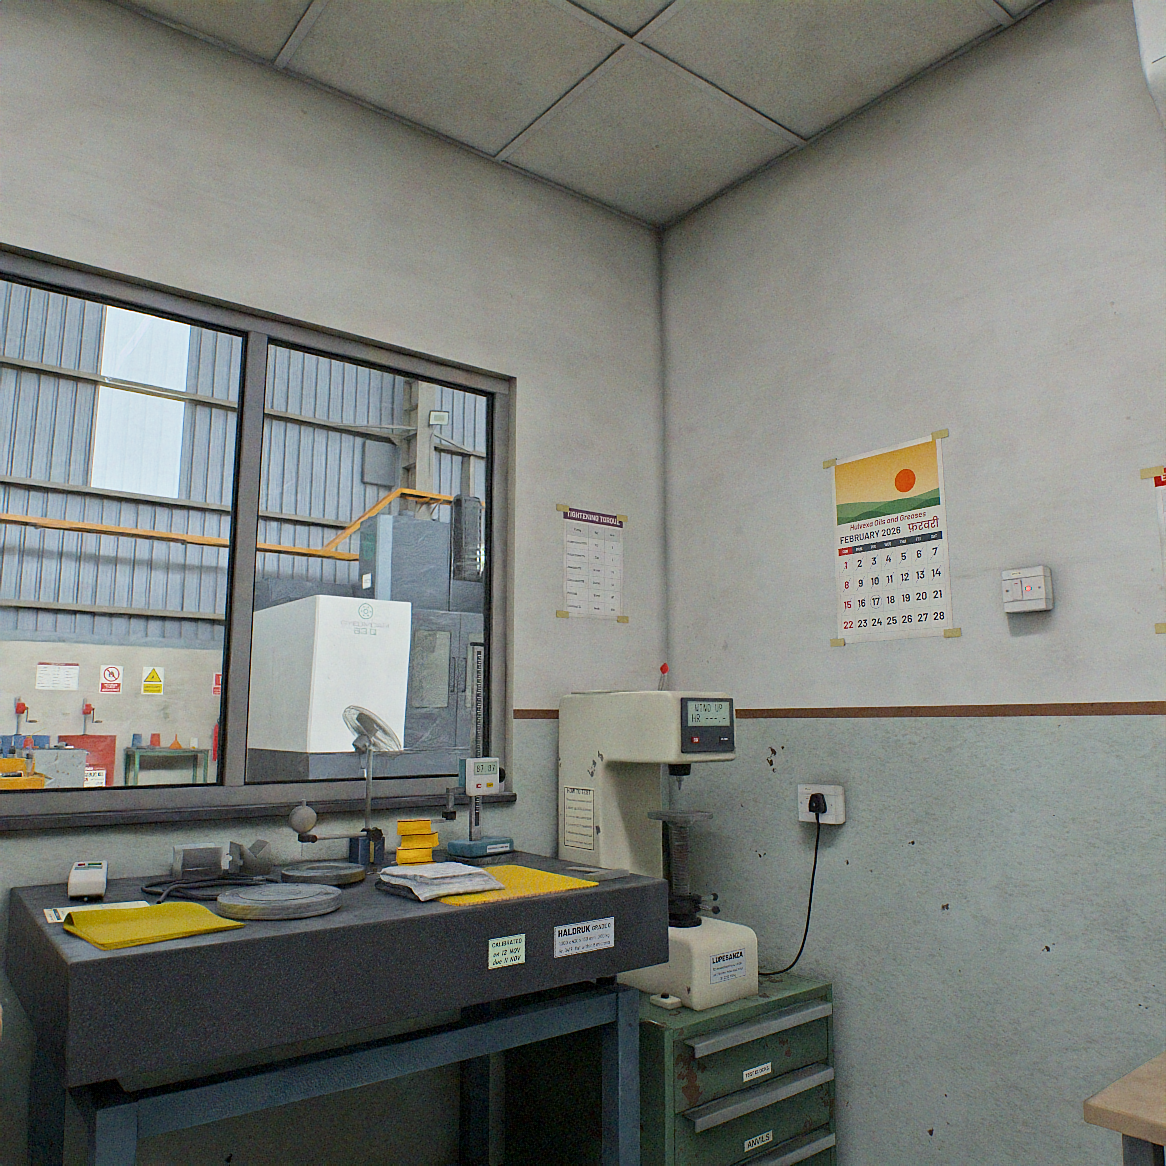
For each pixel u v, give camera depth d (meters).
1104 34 1.804
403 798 2.095
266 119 2.086
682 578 2.640
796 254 2.407
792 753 2.272
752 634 2.411
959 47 2.049
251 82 2.073
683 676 2.600
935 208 2.086
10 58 1.761
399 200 2.283
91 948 1.173
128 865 1.731
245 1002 1.222
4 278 1.770
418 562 10.276
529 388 2.467
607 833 2.169
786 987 2.037
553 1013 1.567
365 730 7.964
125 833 1.735
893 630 2.077
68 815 1.677
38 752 8.092
